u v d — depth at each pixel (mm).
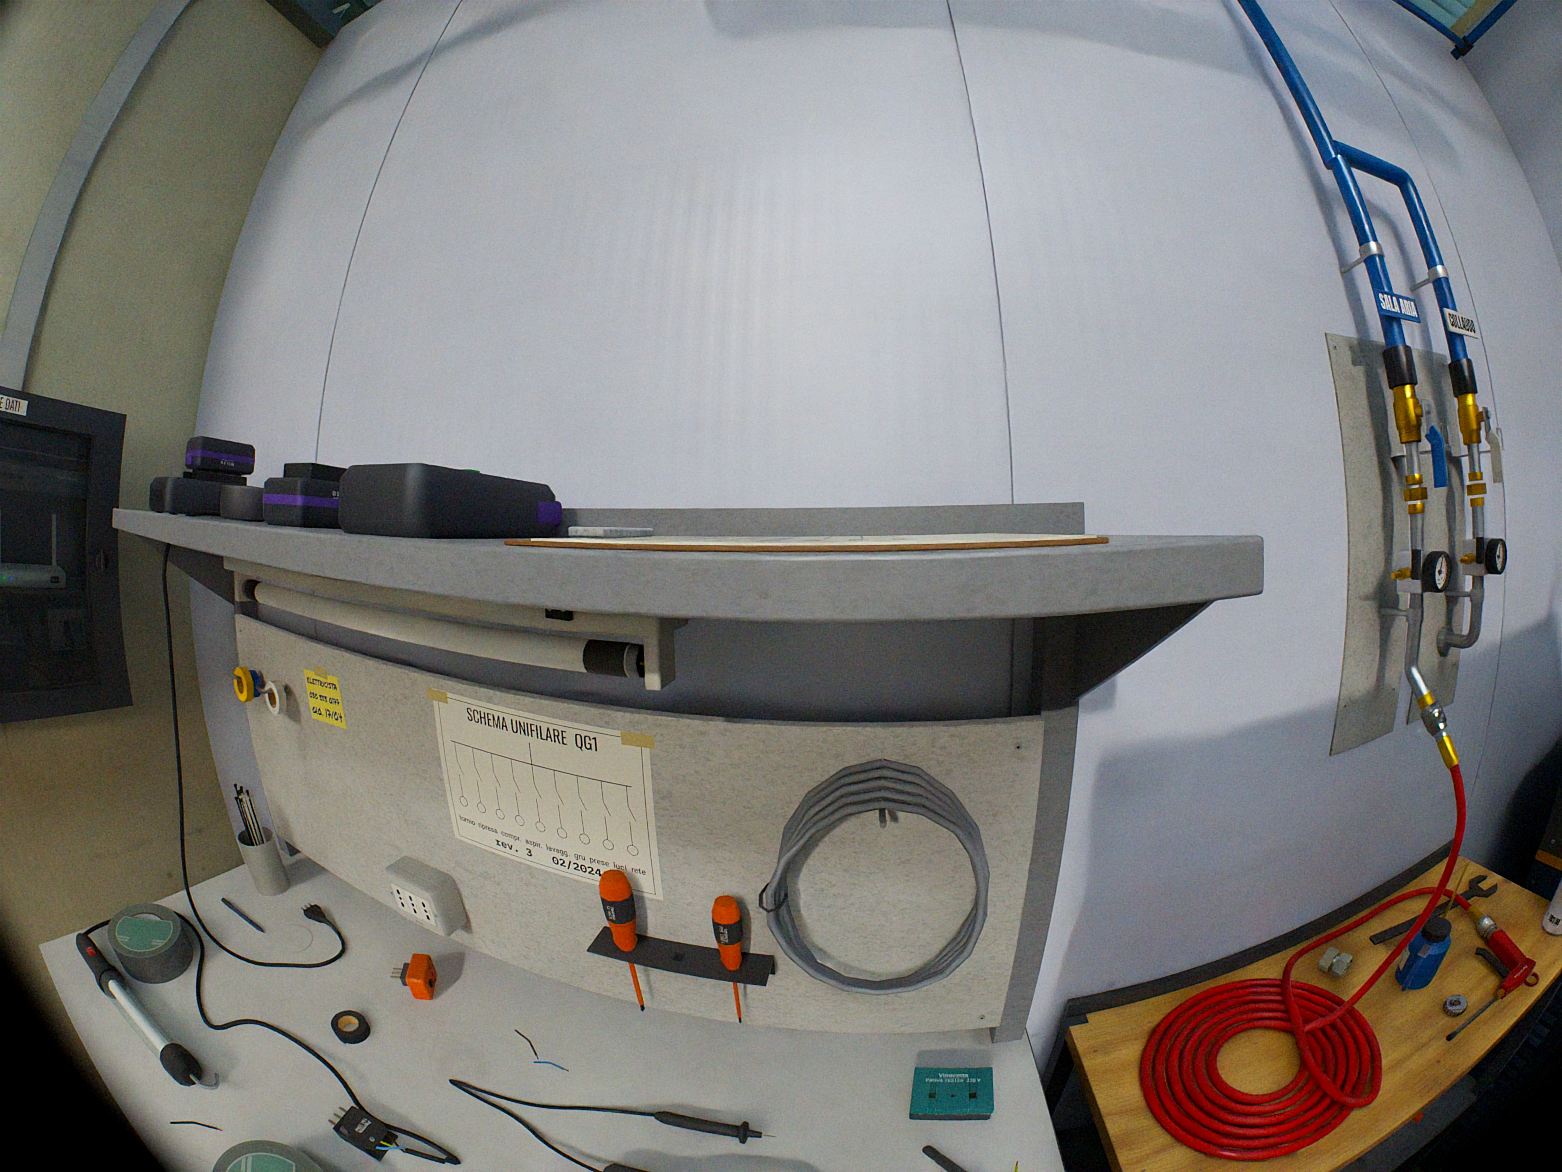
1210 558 213
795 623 525
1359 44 540
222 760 584
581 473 560
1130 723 484
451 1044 298
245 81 570
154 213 446
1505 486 439
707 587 230
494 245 606
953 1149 246
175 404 606
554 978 440
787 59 600
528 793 468
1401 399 415
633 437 559
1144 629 326
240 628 532
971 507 476
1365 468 478
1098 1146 327
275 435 624
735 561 231
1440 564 360
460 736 480
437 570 243
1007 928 414
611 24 642
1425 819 398
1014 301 540
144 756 392
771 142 585
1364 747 439
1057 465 520
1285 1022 263
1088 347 529
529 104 634
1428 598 445
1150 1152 172
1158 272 530
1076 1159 313
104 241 327
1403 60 527
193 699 581
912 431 535
